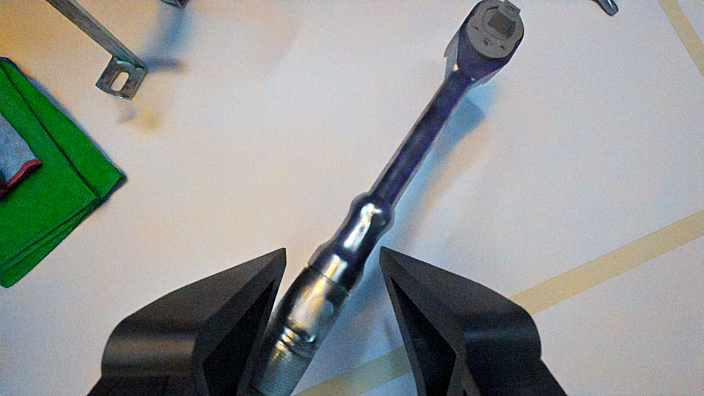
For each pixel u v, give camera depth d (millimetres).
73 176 204
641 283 232
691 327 228
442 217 231
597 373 219
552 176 242
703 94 262
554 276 229
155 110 232
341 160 234
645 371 221
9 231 201
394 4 260
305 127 237
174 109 233
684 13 275
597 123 252
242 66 242
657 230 239
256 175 228
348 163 234
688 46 269
